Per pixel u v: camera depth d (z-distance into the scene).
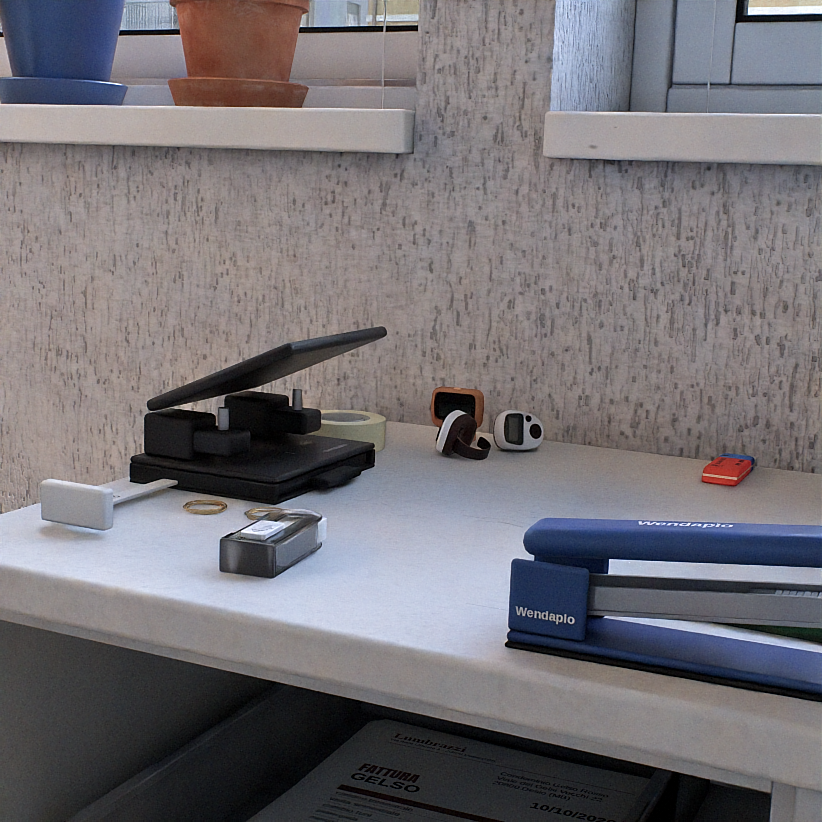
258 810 0.806
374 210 0.950
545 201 0.894
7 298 1.109
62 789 0.703
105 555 0.595
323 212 0.968
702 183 0.847
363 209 0.954
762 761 0.439
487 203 0.912
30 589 0.569
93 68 1.110
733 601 0.470
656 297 0.870
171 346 1.044
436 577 0.581
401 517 0.682
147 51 1.263
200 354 1.033
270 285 0.997
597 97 0.971
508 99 0.895
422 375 0.952
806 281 0.828
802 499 0.757
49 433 1.110
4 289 1.109
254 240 0.997
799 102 0.986
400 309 0.952
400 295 0.951
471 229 0.920
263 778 0.835
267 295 0.999
